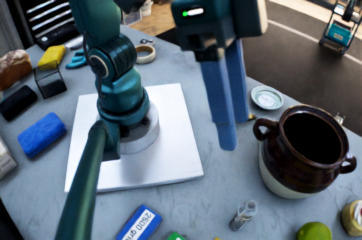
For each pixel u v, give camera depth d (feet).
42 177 1.490
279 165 1.211
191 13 0.483
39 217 1.287
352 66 7.934
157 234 1.282
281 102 1.966
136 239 1.191
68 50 2.658
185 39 0.537
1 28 6.264
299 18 10.826
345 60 8.202
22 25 5.996
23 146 1.530
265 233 1.284
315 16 11.424
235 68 0.736
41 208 1.332
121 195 1.444
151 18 9.831
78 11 0.955
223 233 1.292
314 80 7.058
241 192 1.477
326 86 6.878
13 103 1.844
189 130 1.751
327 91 6.702
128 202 1.413
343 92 6.723
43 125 1.676
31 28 5.772
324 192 1.456
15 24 6.225
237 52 0.698
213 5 0.452
